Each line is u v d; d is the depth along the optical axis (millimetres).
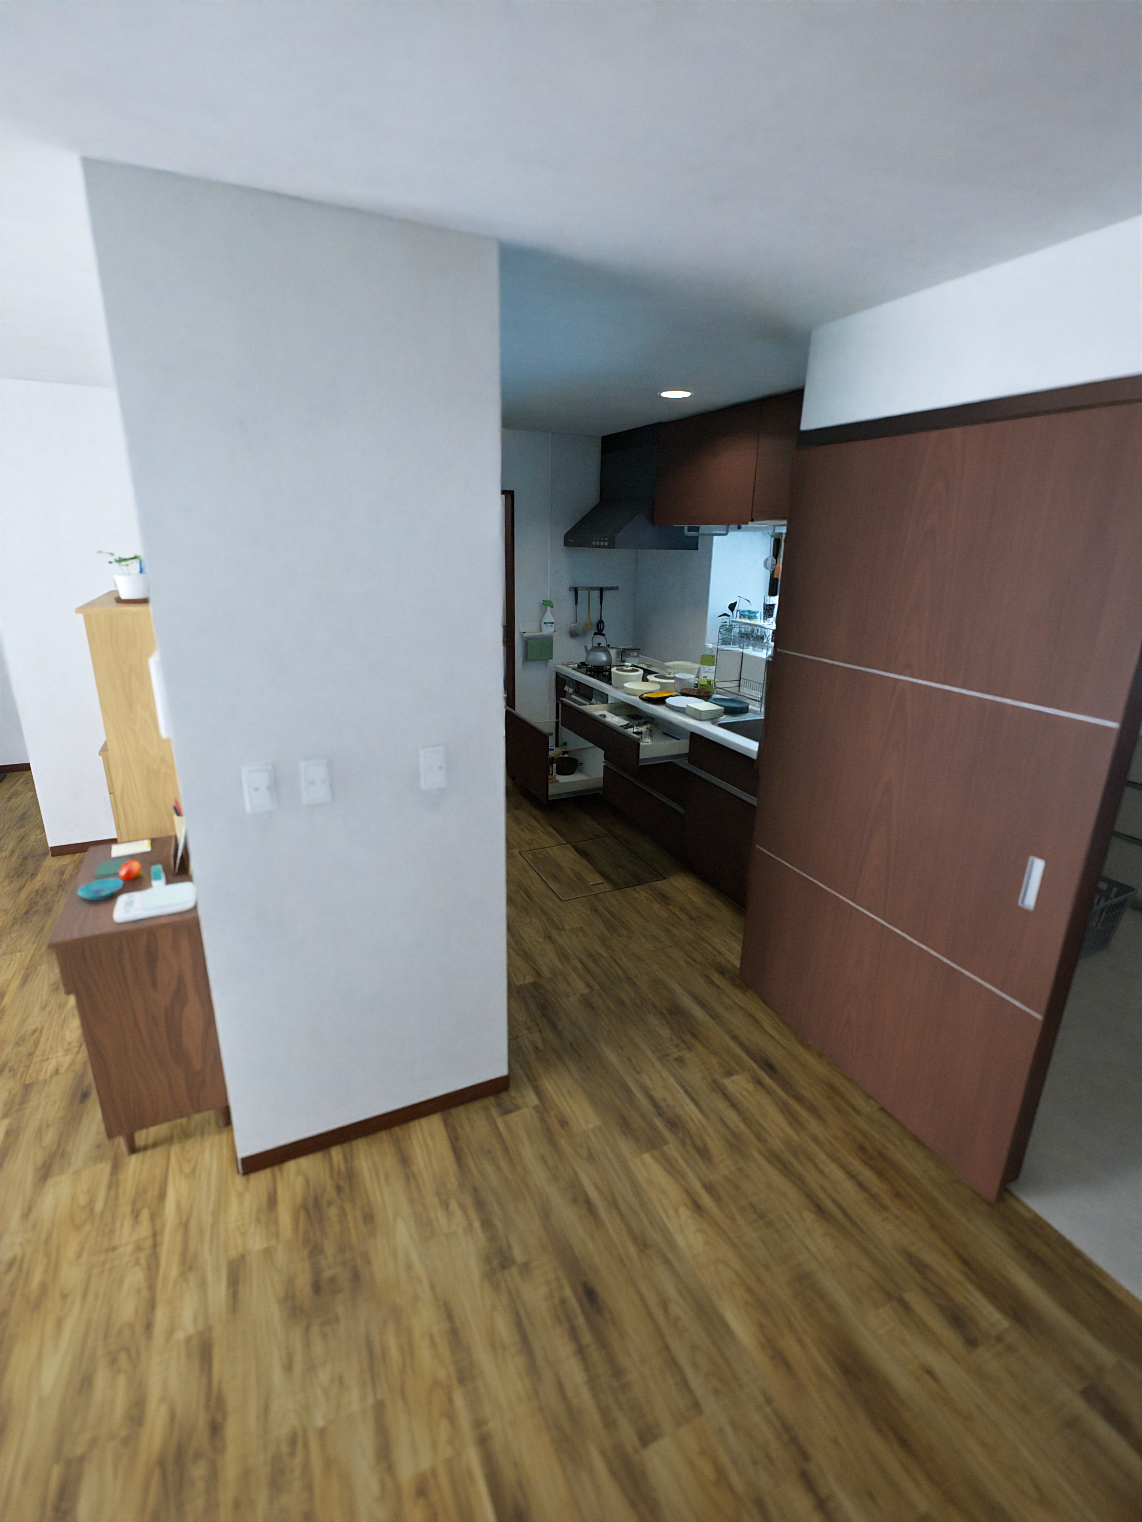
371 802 1843
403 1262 1758
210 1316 1629
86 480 3474
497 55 985
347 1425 1435
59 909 3338
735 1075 2392
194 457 1470
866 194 1359
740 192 1361
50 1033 2524
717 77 1022
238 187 1377
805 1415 1467
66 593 3568
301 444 1546
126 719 2392
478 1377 1522
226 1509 1309
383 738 1809
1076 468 1543
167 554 1498
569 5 889
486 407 1688
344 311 1510
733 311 2076
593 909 3434
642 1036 2569
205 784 1658
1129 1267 1781
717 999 2783
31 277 1909
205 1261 1751
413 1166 2024
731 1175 2016
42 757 3722
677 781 3769
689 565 4537
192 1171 1994
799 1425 1450
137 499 1449
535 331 2322
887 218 1458
